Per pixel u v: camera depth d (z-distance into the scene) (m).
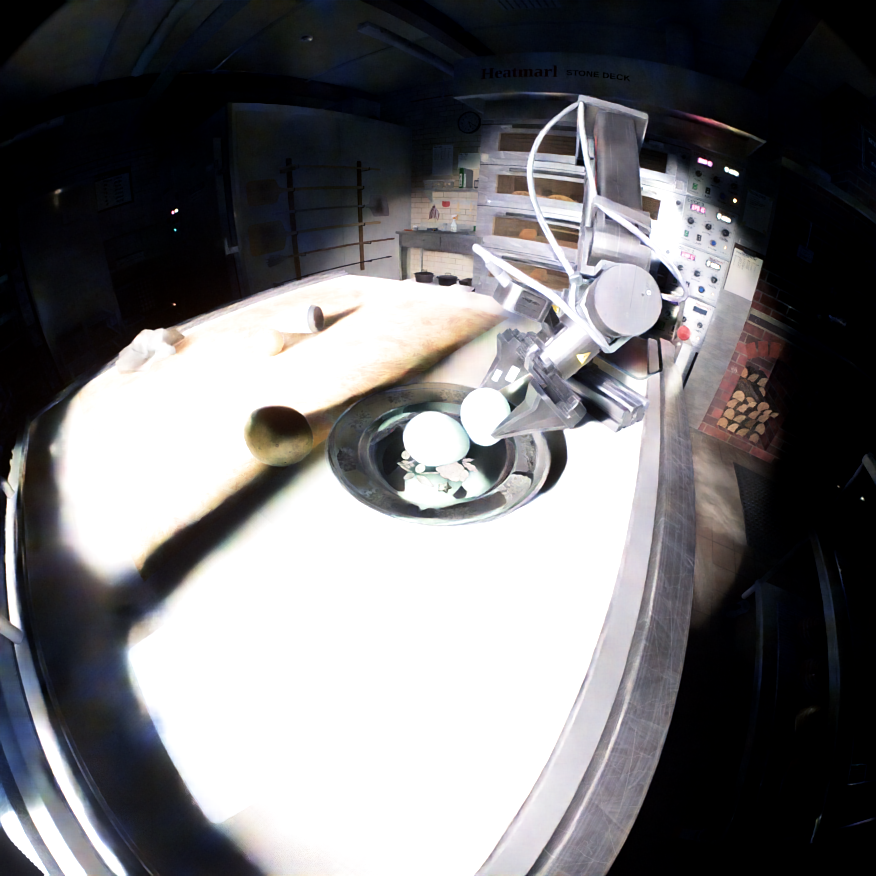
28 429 0.408
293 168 2.128
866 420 1.210
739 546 1.247
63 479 0.320
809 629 0.567
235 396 0.496
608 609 0.248
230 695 0.176
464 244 3.330
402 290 1.027
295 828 0.110
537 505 0.338
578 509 0.336
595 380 0.485
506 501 0.303
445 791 0.142
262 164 2.048
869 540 1.056
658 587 0.242
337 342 0.665
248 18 0.790
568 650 0.221
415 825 0.122
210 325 0.811
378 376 0.547
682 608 0.223
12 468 0.290
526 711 0.186
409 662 0.215
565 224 1.812
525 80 1.094
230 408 0.468
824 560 0.521
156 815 0.081
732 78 0.819
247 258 2.429
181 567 0.256
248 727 0.161
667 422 0.447
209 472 0.358
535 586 0.267
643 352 0.718
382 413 0.416
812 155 0.937
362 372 0.558
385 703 0.191
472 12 1.088
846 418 1.189
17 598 0.149
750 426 1.815
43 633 0.152
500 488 0.321
